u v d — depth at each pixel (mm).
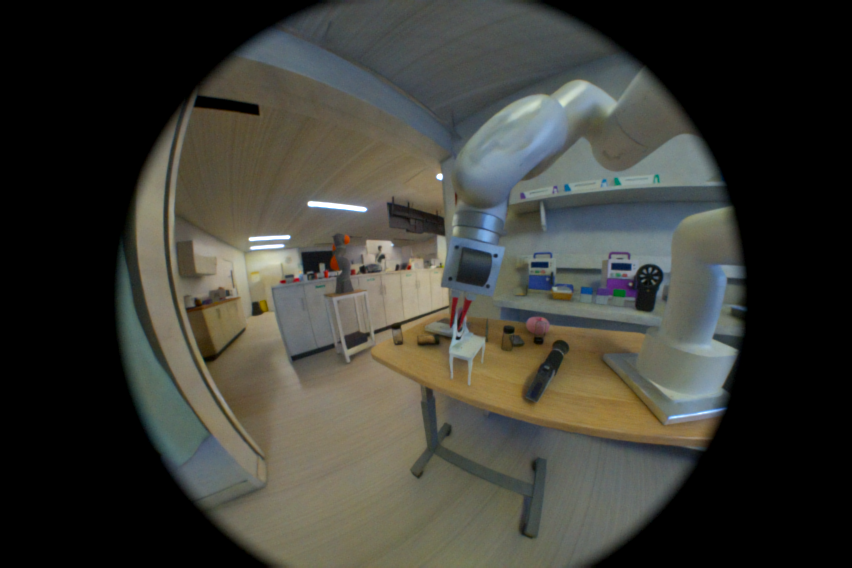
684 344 80
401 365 317
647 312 294
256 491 269
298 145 973
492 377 256
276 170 1182
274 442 571
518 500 361
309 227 3493
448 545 233
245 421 628
